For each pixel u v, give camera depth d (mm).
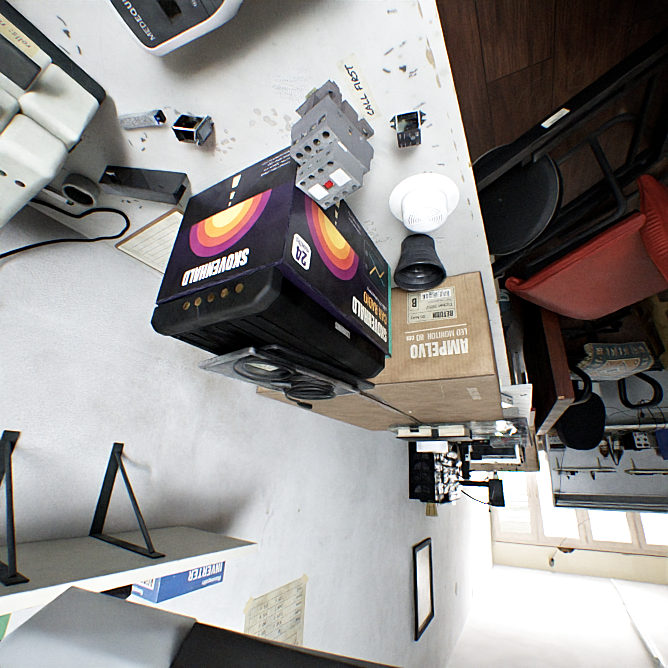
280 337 425
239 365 479
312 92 360
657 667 2401
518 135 1112
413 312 705
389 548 1758
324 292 412
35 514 504
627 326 2479
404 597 1853
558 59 882
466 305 657
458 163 439
